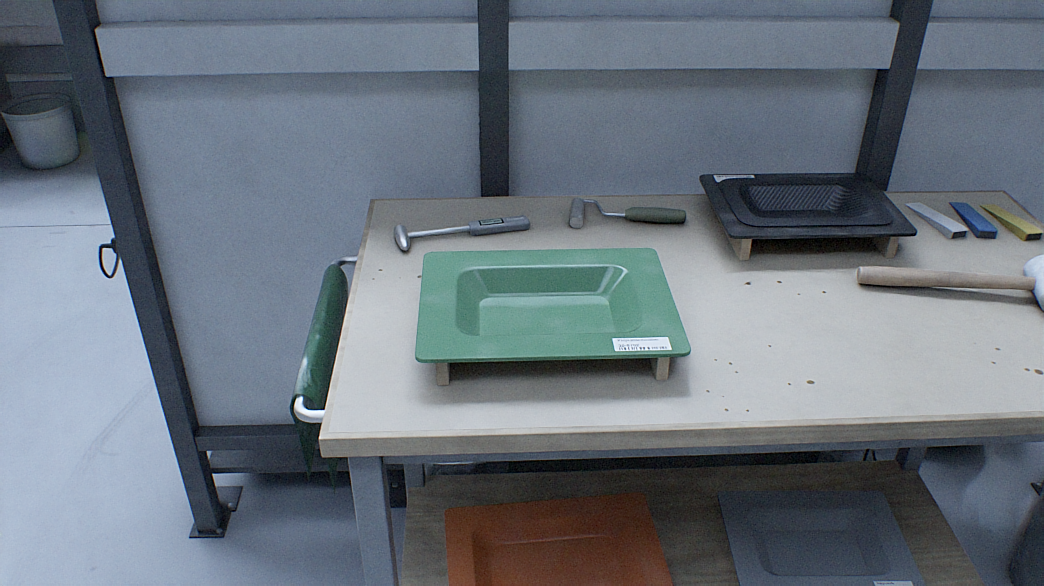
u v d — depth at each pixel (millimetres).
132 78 1458
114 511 2040
